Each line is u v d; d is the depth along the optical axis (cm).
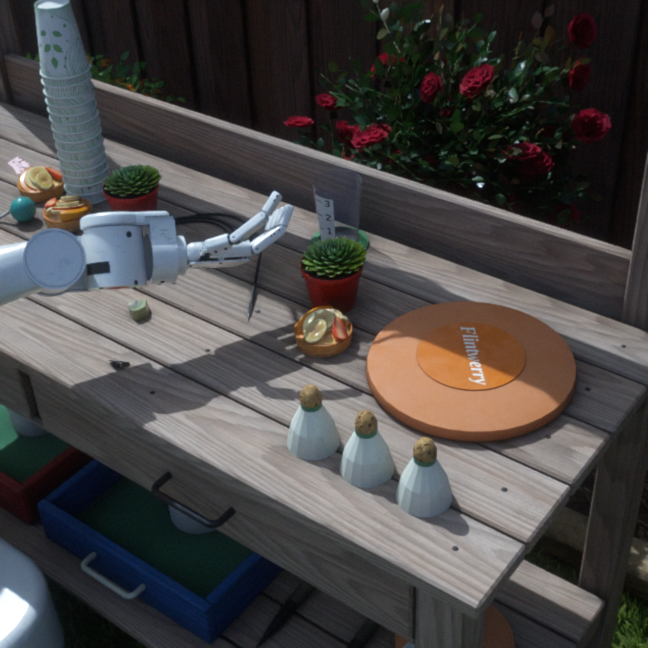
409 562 113.4
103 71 320.5
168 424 132.8
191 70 326.6
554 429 129.1
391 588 119.5
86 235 134.8
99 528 192.0
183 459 130.6
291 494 122.2
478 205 155.0
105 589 182.9
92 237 133.9
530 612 175.3
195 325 149.3
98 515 194.6
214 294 155.2
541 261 151.9
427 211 160.5
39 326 150.6
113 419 136.7
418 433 129.6
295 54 296.5
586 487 230.1
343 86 291.5
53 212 169.7
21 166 189.8
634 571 202.4
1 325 151.2
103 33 345.5
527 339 138.8
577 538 208.7
